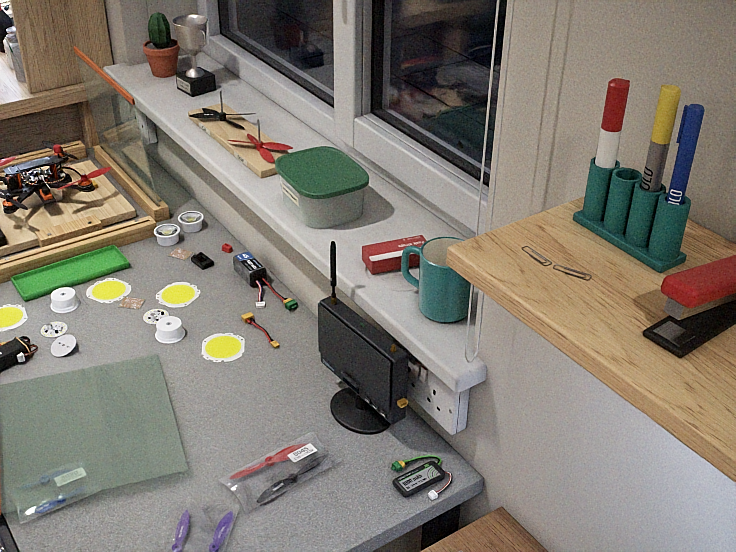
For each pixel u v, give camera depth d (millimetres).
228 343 1546
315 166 1516
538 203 1022
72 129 2185
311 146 1729
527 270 772
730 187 801
